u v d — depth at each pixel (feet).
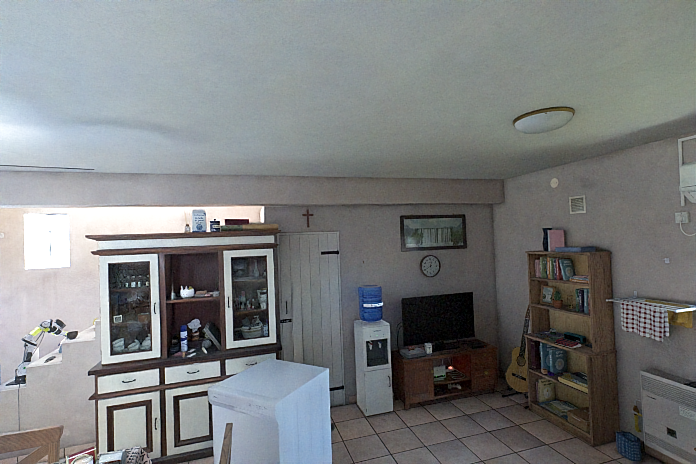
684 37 4.193
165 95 5.194
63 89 4.901
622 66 4.854
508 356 14.502
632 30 3.990
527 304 13.429
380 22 3.635
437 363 14.138
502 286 14.692
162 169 10.138
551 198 12.235
